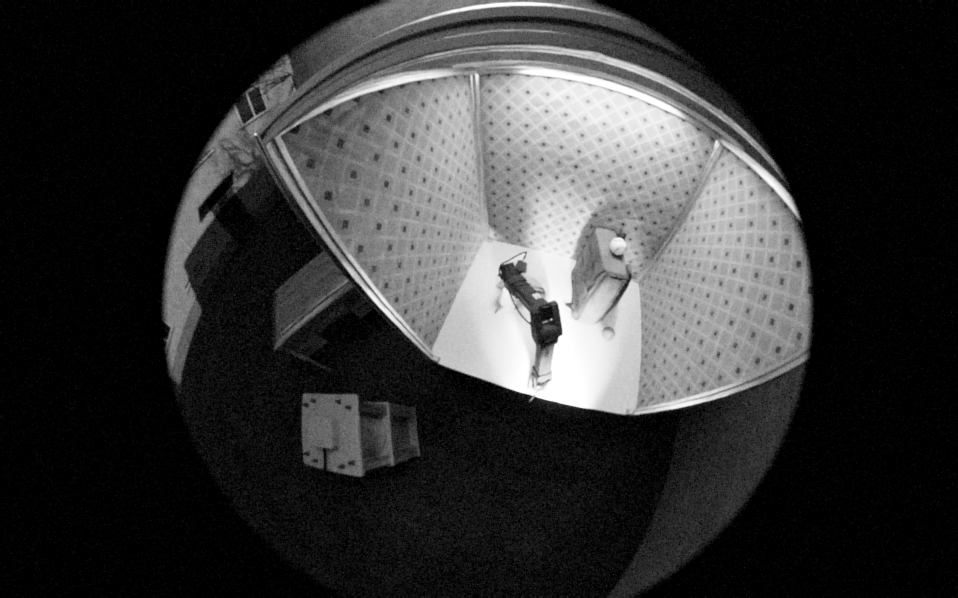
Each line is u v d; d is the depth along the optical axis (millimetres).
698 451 880
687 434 1114
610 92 402
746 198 251
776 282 173
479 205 1077
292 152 178
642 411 701
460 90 496
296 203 217
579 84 424
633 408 790
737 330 322
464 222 960
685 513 585
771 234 174
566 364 930
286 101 69
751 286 276
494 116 652
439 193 671
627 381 859
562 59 375
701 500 533
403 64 68
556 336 604
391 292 591
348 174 312
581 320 991
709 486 552
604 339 975
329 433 725
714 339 422
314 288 1323
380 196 425
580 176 776
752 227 252
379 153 361
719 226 421
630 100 391
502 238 1295
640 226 845
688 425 1156
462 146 687
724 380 330
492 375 927
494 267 1226
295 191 204
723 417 783
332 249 321
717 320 423
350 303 1421
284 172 169
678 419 1330
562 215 998
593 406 822
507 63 352
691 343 544
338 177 293
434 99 419
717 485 485
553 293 1121
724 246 402
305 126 171
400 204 506
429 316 886
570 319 1041
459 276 1104
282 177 170
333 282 1332
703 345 473
